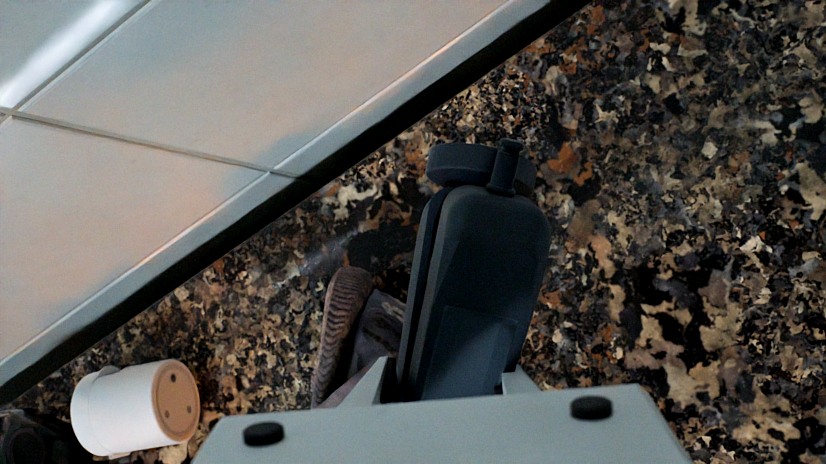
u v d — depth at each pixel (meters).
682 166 0.478
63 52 0.356
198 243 0.611
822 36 0.457
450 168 0.253
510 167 0.226
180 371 0.560
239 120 0.481
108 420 0.539
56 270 0.537
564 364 0.496
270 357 0.558
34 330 0.607
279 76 0.460
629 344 0.484
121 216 0.515
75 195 0.466
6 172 0.414
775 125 0.463
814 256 0.455
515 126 0.510
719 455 0.467
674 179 0.479
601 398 0.142
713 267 0.471
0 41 0.332
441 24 0.497
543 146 0.504
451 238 0.217
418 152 0.529
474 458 0.129
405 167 0.532
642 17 0.488
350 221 0.543
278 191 0.598
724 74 0.473
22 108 0.377
